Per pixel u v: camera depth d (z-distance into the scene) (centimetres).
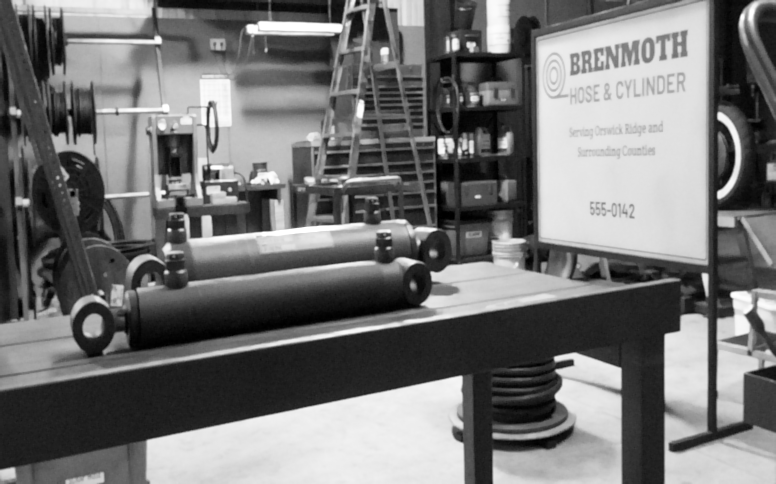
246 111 786.6
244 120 786.1
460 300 101.6
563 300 86.1
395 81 767.4
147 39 739.4
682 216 339.1
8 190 662.2
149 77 742.1
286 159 808.5
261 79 791.7
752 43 106.9
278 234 105.0
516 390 335.1
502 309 82.5
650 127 353.2
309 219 691.7
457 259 799.2
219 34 769.9
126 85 733.1
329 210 741.5
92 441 64.5
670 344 486.8
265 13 790.1
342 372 74.4
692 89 330.0
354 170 657.9
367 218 111.6
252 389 70.5
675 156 340.7
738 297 465.0
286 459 333.2
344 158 745.5
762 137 1025.0
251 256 101.3
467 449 133.4
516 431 331.0
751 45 106.9
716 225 323.9
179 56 753.7
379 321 91.5
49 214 403.9
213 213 612.6
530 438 327.2
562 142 410.9
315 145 730.4
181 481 315.7
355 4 802.0
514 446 335.2
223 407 69.3
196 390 68.2
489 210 841.7
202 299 85.9
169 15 747.7
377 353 76.0
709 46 319.3
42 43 649.1
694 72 328.5
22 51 303.2
